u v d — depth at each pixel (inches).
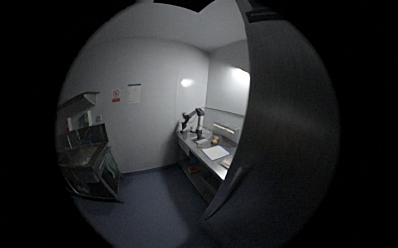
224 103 47.52
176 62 39.63
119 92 28.21
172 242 11.75
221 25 15.52
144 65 30.38
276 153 4.20
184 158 71.46
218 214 10.38
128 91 31.43
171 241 12.24
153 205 31.30
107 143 28.84
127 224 11.51
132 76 29.35
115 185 26.95
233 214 7.41
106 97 23.80
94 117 21.22
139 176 49.05
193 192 46.43
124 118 35.24
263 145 5.19
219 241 9.63
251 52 3.99
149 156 52.14
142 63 29.07
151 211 26.98
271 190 4.02
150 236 11.38
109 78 20.55
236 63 33.35
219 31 20.77
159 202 34.59
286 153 3.46
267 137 4.87
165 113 49.44
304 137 2.18
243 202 6.42
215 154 35.22
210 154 34.98
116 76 23.10
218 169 26.64
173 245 10.00
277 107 3.88
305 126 2.08
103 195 14.97
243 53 27.17
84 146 15.58
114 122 31.72
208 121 62.72
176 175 59.42
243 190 6.68
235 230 6.24
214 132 56.35
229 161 29.31
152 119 45.94
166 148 58.21
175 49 34.65
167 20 11.31
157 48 28.71
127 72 26.39
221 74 44.48
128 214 18.08
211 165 28.53
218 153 36.10
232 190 5.42
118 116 32.48
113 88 24.92
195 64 46.52
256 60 4.01
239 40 24.16
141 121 42.25
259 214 4.17
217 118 54.42
